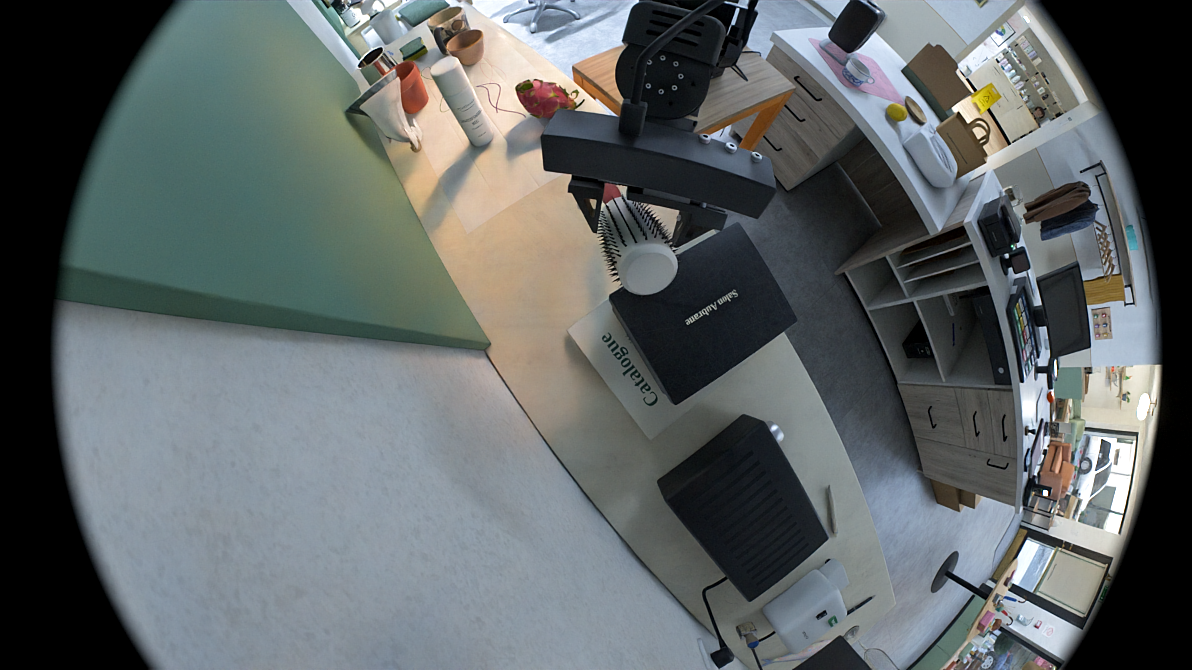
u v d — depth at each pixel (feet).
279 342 0.407
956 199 2.212
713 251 1.277
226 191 0.266
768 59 2.752
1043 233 2.065
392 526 0.453
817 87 2.510
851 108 2.289
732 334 1.266
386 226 1.093
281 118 0.493
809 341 4.595
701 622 1.575
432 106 1.686
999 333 1.838
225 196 0.264
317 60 0.893
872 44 2.309
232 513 0.174
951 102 1.839
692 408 1.623
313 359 0.489
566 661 0.537
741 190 0.470
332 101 0.989
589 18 4.837
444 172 1.665
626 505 1.605
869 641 4.334
